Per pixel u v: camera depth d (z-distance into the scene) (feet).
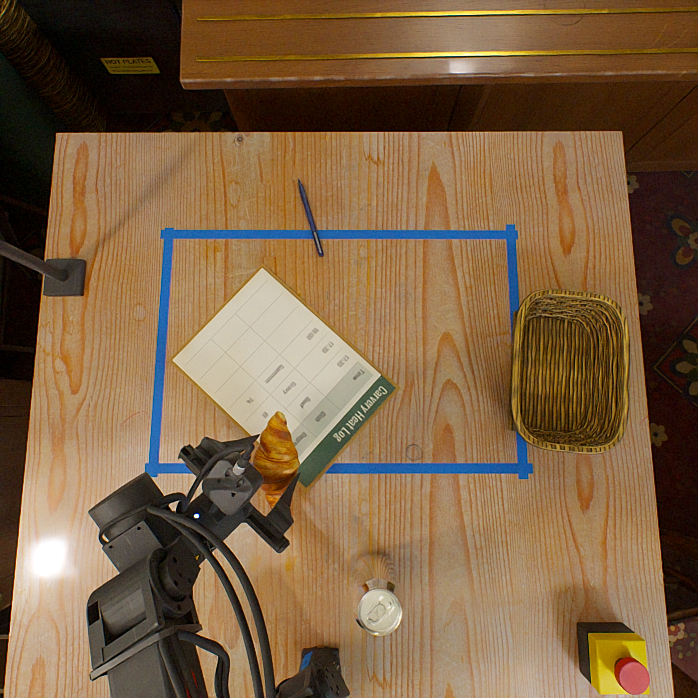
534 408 2.273
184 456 1.761
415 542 2.206
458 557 2.196
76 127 5.196
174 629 1.108
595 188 2.457
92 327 2.353
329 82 2.568
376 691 2.115
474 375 2.318
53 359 2.330
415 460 2.260
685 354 5.050
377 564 2.012
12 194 4.524
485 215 2.436
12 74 3.825
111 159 2.482
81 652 2.139
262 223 2.431
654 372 5.022
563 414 2.269
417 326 2.353
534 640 2.145
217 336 2.329
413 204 2.445
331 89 3.670
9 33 3.941
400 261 2.401
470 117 4.054
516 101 3.857
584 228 2.426
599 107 3.955
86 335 2.347
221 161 2.480
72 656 2.136
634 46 2.562
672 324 5.096
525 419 2.266
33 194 4.533
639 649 1.975
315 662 1.853
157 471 2.252
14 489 3.134
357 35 2.573
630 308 2.366
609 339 2.183
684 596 4.702
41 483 2.245
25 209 4.194
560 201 2.447
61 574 2.187
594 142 2.494
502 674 2.125
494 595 2.173
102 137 2.500
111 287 2.383
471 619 2.158
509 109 3.958
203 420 2.287
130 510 1.395
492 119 4.089
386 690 2.116
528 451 2.265
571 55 2.555
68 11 3.751
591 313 2.226
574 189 2.456
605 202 2.446
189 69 2.544
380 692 2.114
